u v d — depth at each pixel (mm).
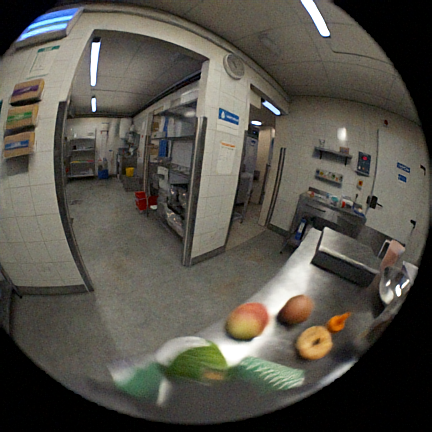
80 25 269
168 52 1258
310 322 170
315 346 92
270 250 1891
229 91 1176
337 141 1402
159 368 51
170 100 2444
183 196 1587
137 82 2175
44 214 609
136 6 384
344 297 194
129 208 2799
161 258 1602
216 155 1306
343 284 244
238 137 1408
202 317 908
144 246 1766
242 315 184
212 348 77
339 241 373
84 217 2123
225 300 1095
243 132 1432
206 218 1463
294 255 447
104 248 1547
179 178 2242
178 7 480
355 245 325
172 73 1879
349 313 131
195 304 1041
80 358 258
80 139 4044
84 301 776
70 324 495
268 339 163
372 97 559
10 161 369
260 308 190
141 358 119
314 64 808
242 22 605
